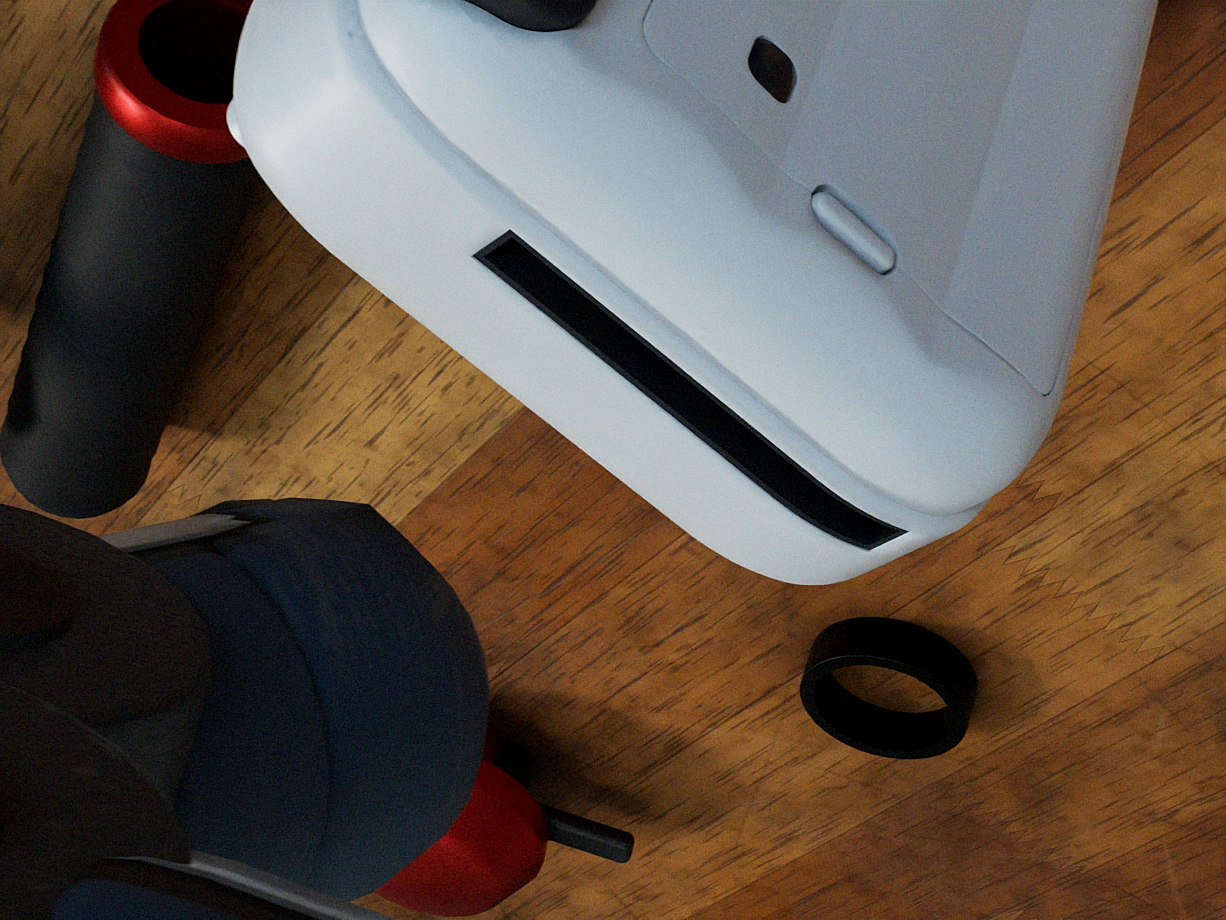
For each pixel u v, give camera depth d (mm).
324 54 264
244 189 436
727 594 515
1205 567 464
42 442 493
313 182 273
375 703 102
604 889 624
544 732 577
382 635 104
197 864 60
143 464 508
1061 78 311
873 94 286
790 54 280
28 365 486
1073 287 298
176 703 89
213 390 517
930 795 548
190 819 94
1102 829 539
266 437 523
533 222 268
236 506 115
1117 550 468
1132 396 436
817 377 275
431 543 534
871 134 283
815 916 603
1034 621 492
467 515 522
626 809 592
